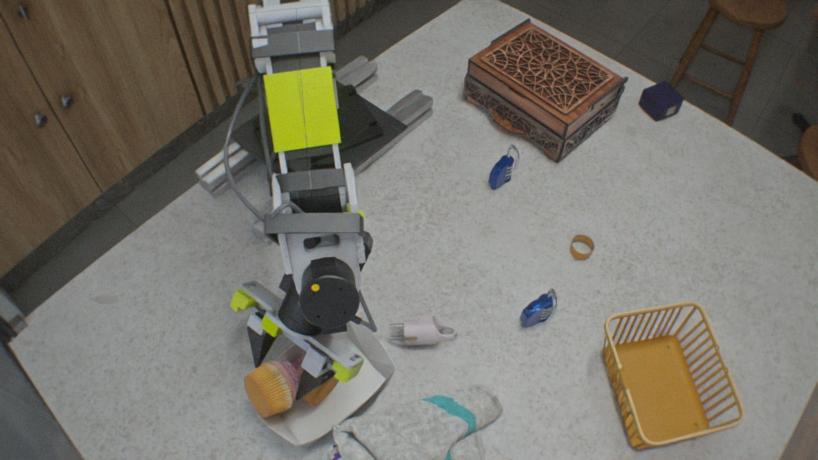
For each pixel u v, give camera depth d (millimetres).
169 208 931
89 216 1824
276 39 570
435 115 1045
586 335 809
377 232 905
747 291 845
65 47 1420
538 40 1024
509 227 910
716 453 711
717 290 847
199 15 1724
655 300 839
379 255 882
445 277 861
